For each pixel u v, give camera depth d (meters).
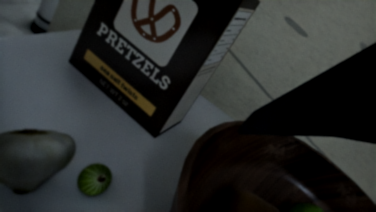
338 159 0.400
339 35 0.357
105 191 0.209
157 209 0.221
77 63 0.296
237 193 0.219
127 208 0.208
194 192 0.221
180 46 0.255
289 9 0.362
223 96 0.412
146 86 0.274
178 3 0.248
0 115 0.209
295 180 0.312
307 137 0.401
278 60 0.382
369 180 0.399
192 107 0.371
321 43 0.364
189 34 0.250
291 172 0.312
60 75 0.278
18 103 0.226
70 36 0.340
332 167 0.310
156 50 0.264
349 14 0.348
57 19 0.437
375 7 0.340
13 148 0.157
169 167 0.264
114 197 0.209
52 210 0.178
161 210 0.223
